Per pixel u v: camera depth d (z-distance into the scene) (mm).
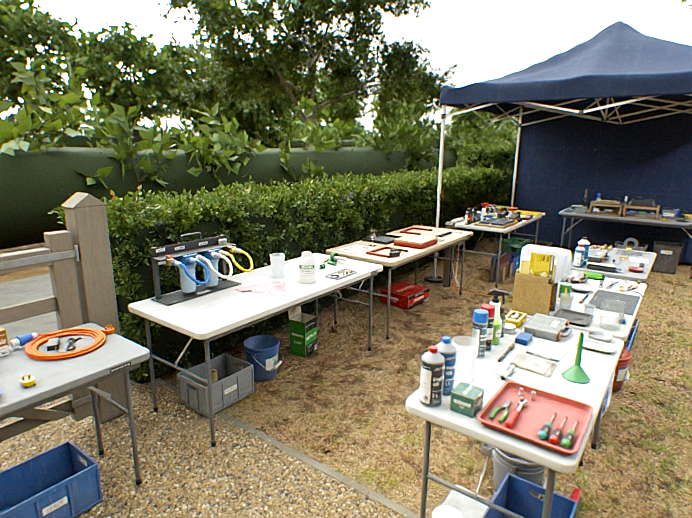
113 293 2812
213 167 9421
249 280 3356
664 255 6377
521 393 1825
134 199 3013
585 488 2385
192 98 21916
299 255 4436
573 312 2732
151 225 3049
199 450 2655
